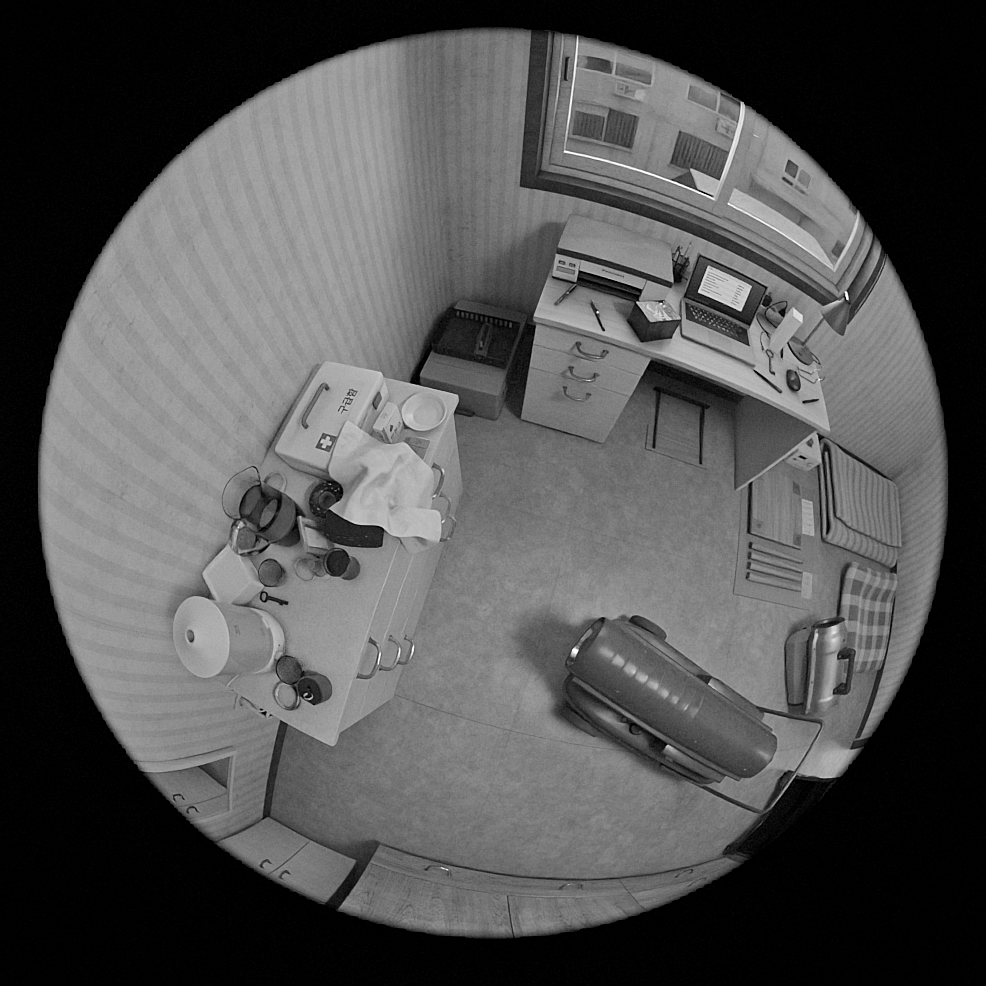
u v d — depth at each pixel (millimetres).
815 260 1020
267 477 860
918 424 1134
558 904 703
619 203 1155
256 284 651
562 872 1008
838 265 947
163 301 424
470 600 1509
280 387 878
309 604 763
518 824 1136
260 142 408
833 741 1119
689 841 1022
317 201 700
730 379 1083
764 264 1104
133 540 490
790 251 1070
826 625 1248
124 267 286
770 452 1439
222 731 801
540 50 557
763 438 1524
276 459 891
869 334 1023
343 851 1010
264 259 638
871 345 1062
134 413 444
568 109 889
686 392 1930
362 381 861
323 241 805
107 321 305
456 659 1418
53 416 221
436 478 1089
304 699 642
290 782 1145
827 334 1208
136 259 306
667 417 1861
